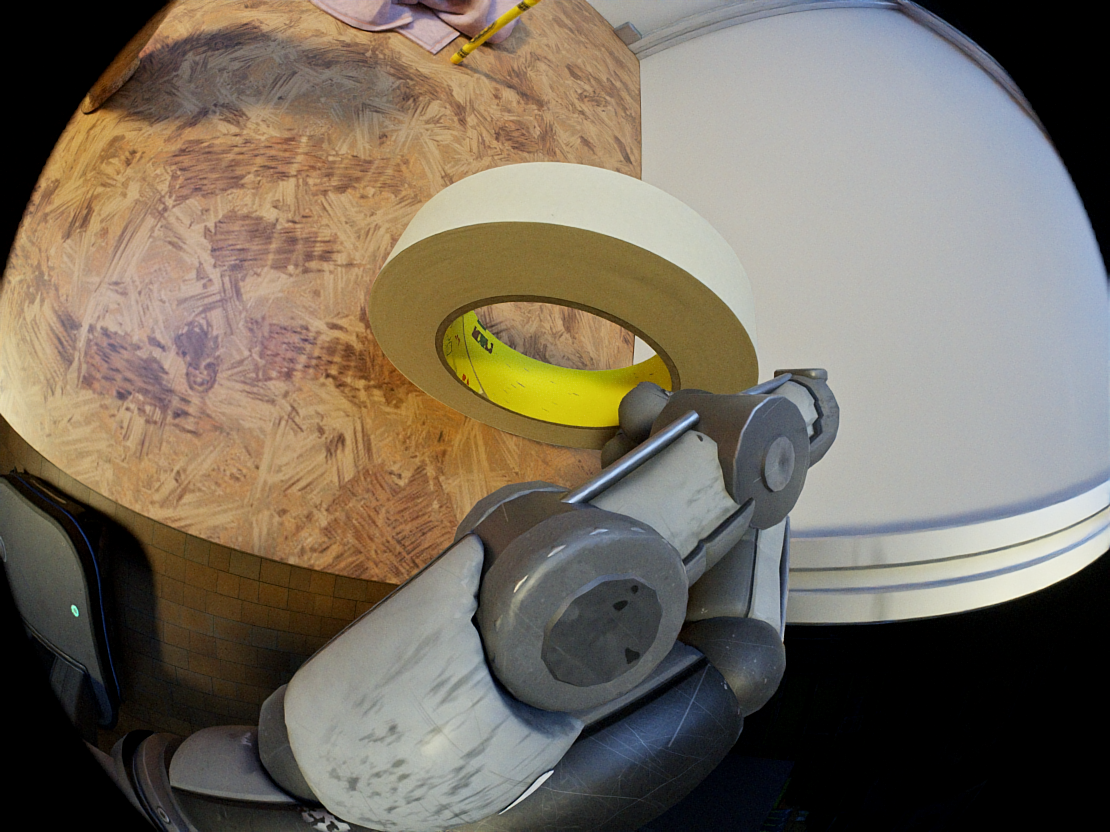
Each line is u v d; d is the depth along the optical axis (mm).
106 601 285
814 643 2893
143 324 78
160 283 82
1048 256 67
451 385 157
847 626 2878
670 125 380
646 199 82
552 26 303
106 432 65
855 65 209
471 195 85
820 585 144
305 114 121
